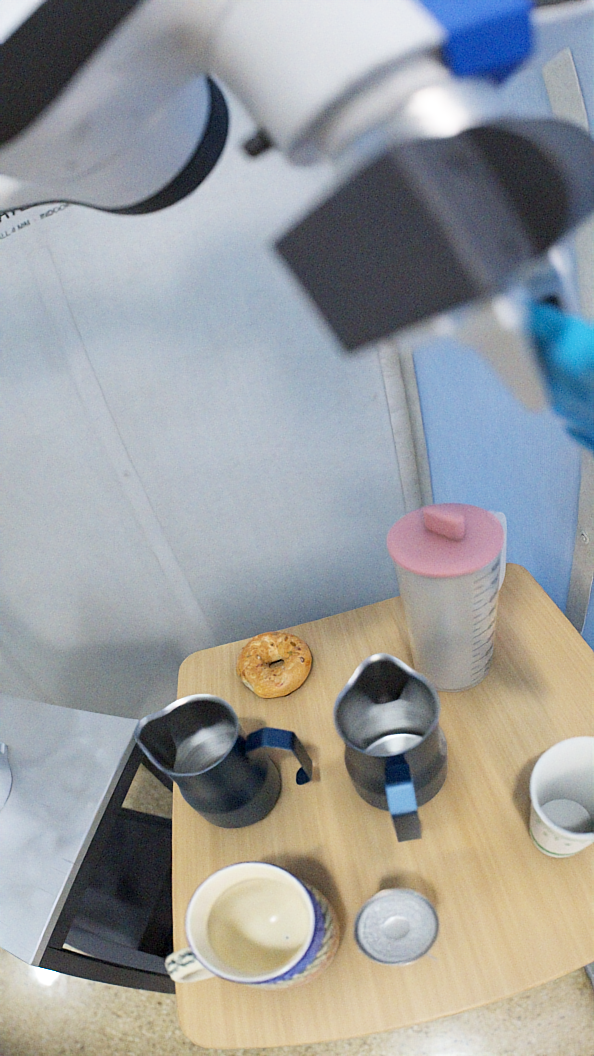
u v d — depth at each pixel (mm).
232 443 939
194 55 103
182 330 809
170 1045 552
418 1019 193
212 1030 204
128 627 1133
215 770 317
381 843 325
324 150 123
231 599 1136
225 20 82
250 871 254
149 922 609
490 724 394
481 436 655
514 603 512
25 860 427
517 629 479
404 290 101
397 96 93
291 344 856
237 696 499
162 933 630
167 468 941
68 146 112
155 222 698
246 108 113
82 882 428
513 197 93
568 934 215
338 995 221
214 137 180
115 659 1183
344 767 397
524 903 248
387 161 78
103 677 1211
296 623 1211
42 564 1002
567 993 508
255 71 94
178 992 233
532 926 231
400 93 92
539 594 511
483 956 223
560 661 427
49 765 558
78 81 86
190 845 354
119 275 734
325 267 111
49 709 655
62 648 1137
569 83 212
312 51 82
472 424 674
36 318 739
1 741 608
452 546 362
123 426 879
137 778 1226
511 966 210
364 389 924
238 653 556
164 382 852
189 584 1094
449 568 343
